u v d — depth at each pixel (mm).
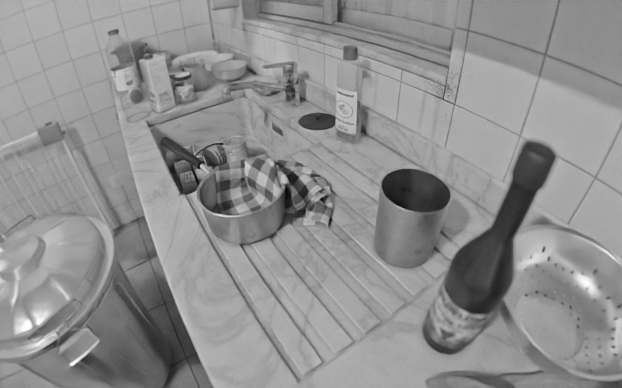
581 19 328
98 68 1325
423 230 443
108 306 777
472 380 313
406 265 497
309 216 600
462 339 349
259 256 539
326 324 434
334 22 897
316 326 432
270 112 1025
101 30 1238
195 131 1121
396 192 532
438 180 484
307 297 470
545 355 275
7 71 1051
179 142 1105
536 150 214
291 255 540
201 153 1159
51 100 1254
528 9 388
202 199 567
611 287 364
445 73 595
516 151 513
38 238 724
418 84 647
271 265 518
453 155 630
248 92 1121
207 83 1173
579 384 308
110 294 790
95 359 752
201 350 401
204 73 1134
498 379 330
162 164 764
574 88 381
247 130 1241
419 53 673
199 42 1567
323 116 921
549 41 385
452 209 607
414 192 529
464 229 564
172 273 504
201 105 1080
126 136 901
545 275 436
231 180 630
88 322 701
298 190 647
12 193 1323
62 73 1226
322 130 864
